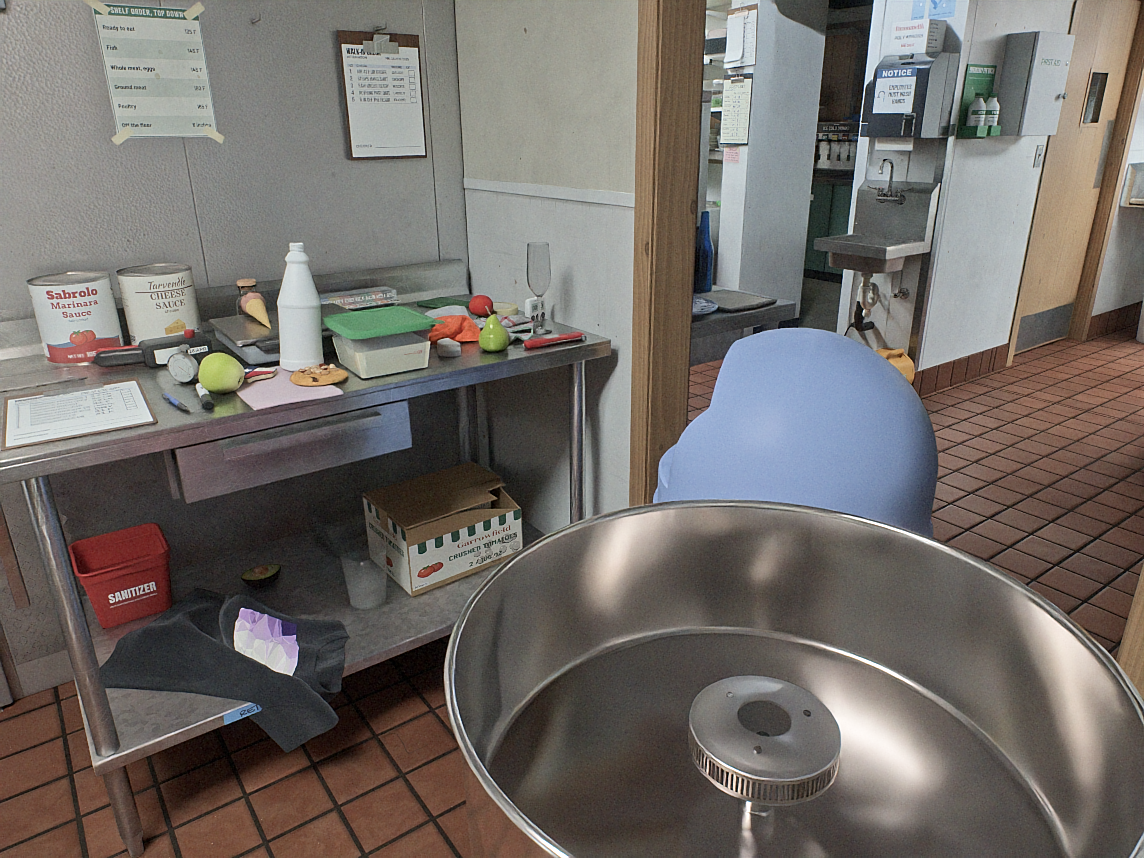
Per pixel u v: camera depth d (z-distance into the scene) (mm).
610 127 1792
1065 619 657
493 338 1762
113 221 1873
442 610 1938
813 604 882
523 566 768
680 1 1611
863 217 4113
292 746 1691
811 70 4939
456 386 1675
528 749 749
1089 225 5053
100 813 1707
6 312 1775
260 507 2285
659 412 1915
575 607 847
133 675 1709
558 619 833
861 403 1157
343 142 2134
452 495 2090
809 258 7343
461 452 2527
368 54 2089
